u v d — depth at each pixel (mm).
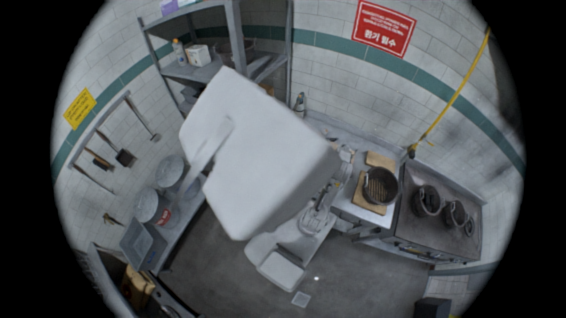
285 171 115
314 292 1164
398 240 792
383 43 595
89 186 546
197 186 1394
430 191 835
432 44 442
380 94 833
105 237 675
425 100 681
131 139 890
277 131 124
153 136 1062
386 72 711
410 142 951
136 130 914
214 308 995
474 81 391
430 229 744
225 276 1224
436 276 966
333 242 1458
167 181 1060
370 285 1156
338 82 923
